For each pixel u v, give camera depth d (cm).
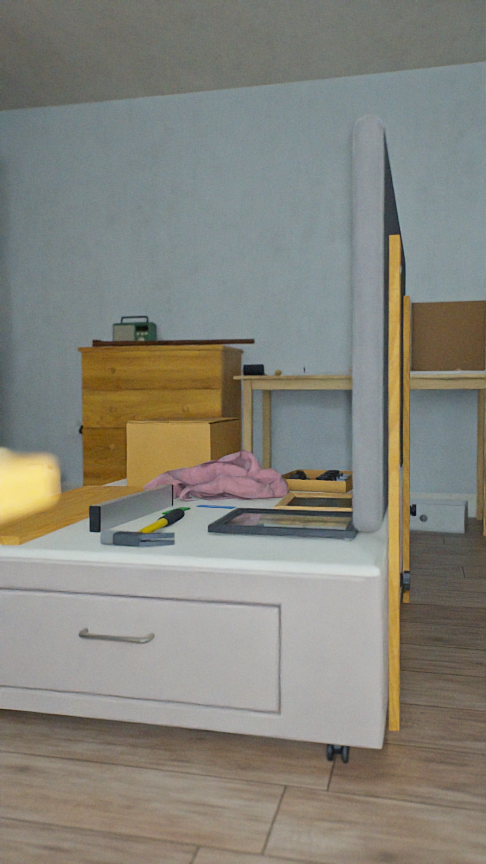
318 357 412.7
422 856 107.0
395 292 142.0
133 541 142.5
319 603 128.2
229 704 133.0
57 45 366.7
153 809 118.8
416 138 395.3
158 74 399.2
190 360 384.1
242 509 175.2
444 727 147.5
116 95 427.1
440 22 345.1
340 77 403.1
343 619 127.3
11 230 453.2
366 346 124.3
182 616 134.3
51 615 140.5
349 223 405.4
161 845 109.5
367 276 123.8
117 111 433.8
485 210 388.8
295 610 129.2
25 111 447.4
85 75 400.7
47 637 140.9
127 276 437.0
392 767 131.8
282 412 418.9
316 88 406.4
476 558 296.9
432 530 354.7
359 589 126.5
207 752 137.3
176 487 204.4
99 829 113.5
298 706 129.9
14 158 450.5
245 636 131.7
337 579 127.2
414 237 397.8
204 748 138.8
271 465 421.8
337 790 124.3
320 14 337.1
